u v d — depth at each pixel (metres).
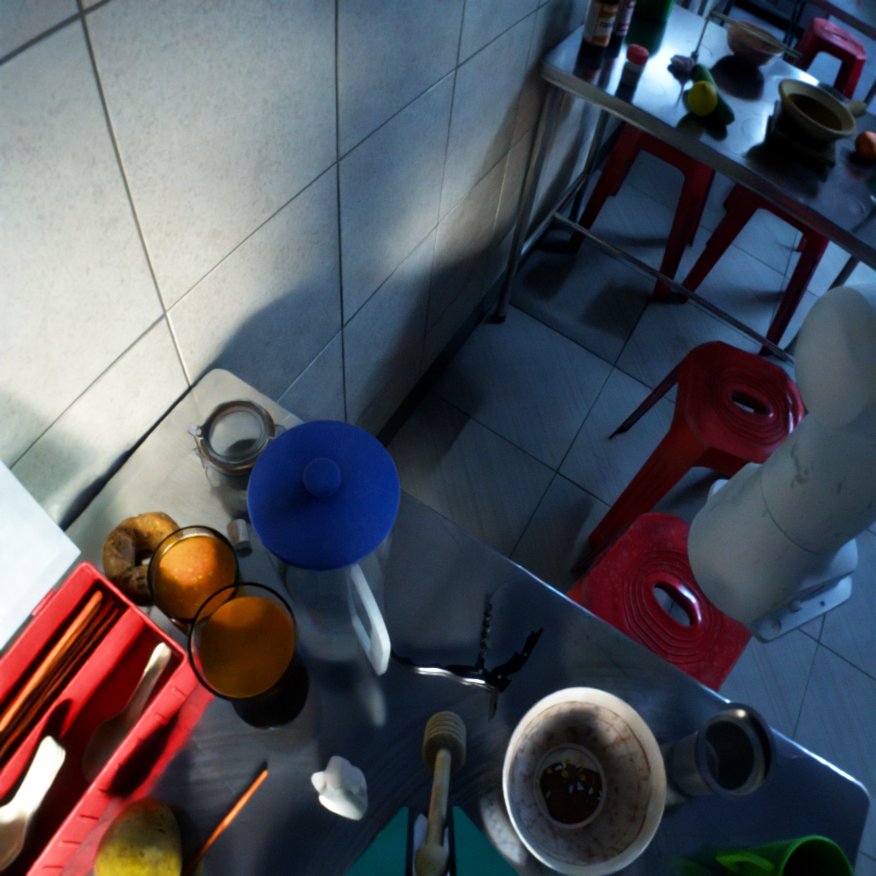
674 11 1.455
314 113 0.699
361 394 1.275
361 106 0.775
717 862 0.545
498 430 1.667
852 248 1.089
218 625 0.480
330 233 0.868
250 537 0.651
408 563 0.659
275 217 0.735
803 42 2.606
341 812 0.519
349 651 0.607
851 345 0.382
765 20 3.420
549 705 0.556
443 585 0.653
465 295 1.591
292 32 0.595
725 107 1.159
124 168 0.499
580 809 0.552
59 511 0.622
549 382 1.766
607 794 0.558
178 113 0.521
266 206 0.709
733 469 1.186
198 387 0.731
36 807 0.464
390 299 1.175
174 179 0.559
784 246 2.243
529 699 0.606
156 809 0.472
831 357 0.395
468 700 0.599
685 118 1.176
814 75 3.124
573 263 2.019
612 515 1.445
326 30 0.639
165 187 0.553
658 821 0.503
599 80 1.200
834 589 0.694
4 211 0.411
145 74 0.466
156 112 0.498
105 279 0.541
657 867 0.539
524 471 1.615
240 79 0.567
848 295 0.394
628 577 1.015
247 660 0.470
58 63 0.390
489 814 0.549
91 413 0.605
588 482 1.623
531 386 1.751
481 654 0.616
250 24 0.539
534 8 1.086
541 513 1.564
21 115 0.385
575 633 0.644
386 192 0.954
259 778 0.535
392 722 0.580
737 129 1.190
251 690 0.459
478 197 1.328
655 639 0.969
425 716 0.586
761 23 3.377
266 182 0.686
